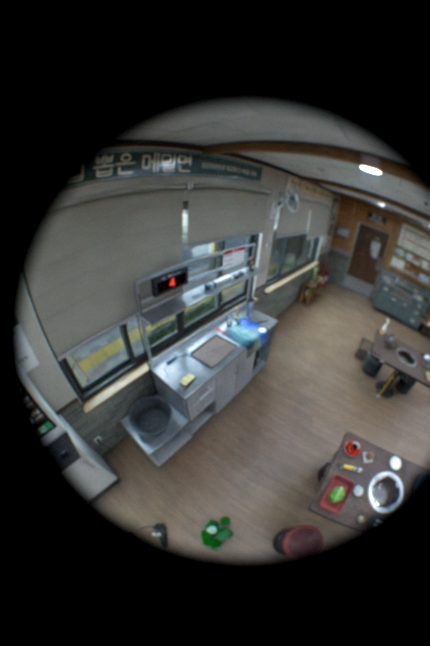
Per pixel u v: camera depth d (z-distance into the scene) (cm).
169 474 177.7
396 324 479.4
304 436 232.2
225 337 231.3
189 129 79.9
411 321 464.2
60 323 101.6
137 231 125.7
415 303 438.9
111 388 163.0
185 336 232.8
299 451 215.7
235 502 163.4
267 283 356.0
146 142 89.9
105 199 93.6
